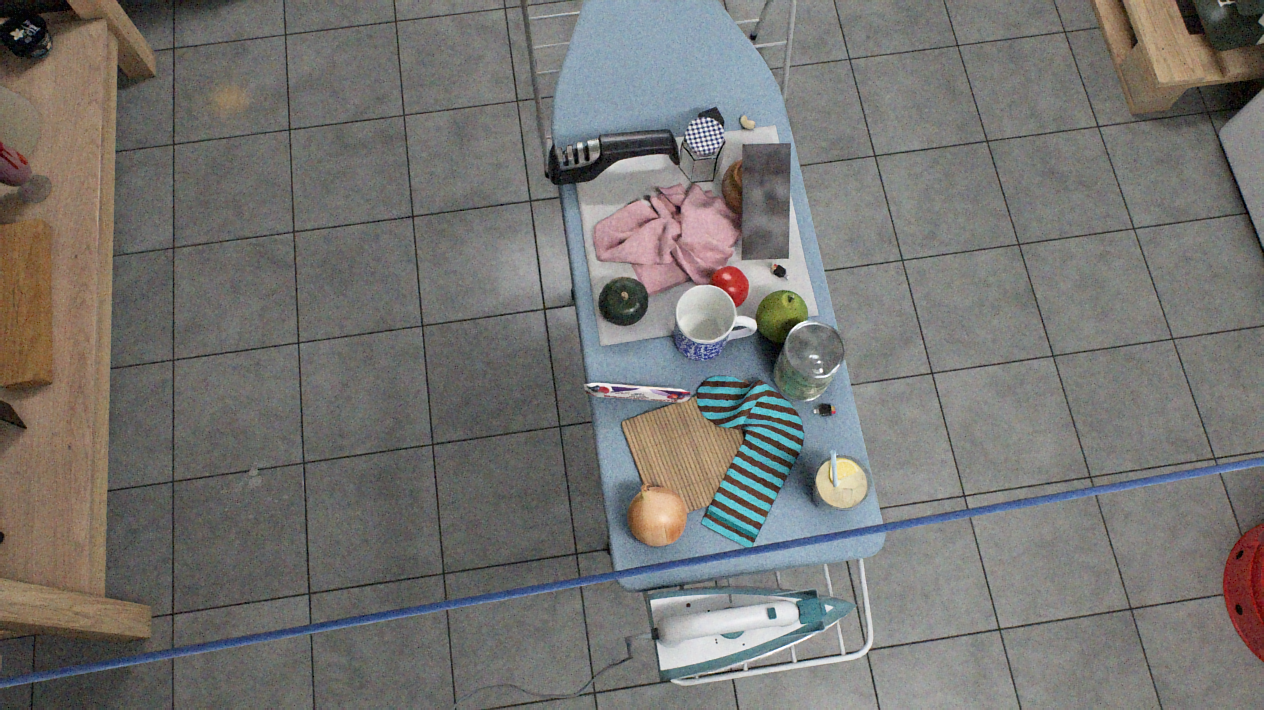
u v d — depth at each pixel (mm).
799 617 1253
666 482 1354
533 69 2230
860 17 2668
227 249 2440
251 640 427
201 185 2498
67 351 2091
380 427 2291
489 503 2234
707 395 1393
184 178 2505
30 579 1936
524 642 2135
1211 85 2598
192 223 2463
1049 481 2252
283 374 2334
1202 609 2159
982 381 2330
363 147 2535
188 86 2594
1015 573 2184
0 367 2039
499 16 2667
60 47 2341
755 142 1532
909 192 2494
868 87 2595
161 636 2138
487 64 2617
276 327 2372
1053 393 2320
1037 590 2172
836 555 1328
